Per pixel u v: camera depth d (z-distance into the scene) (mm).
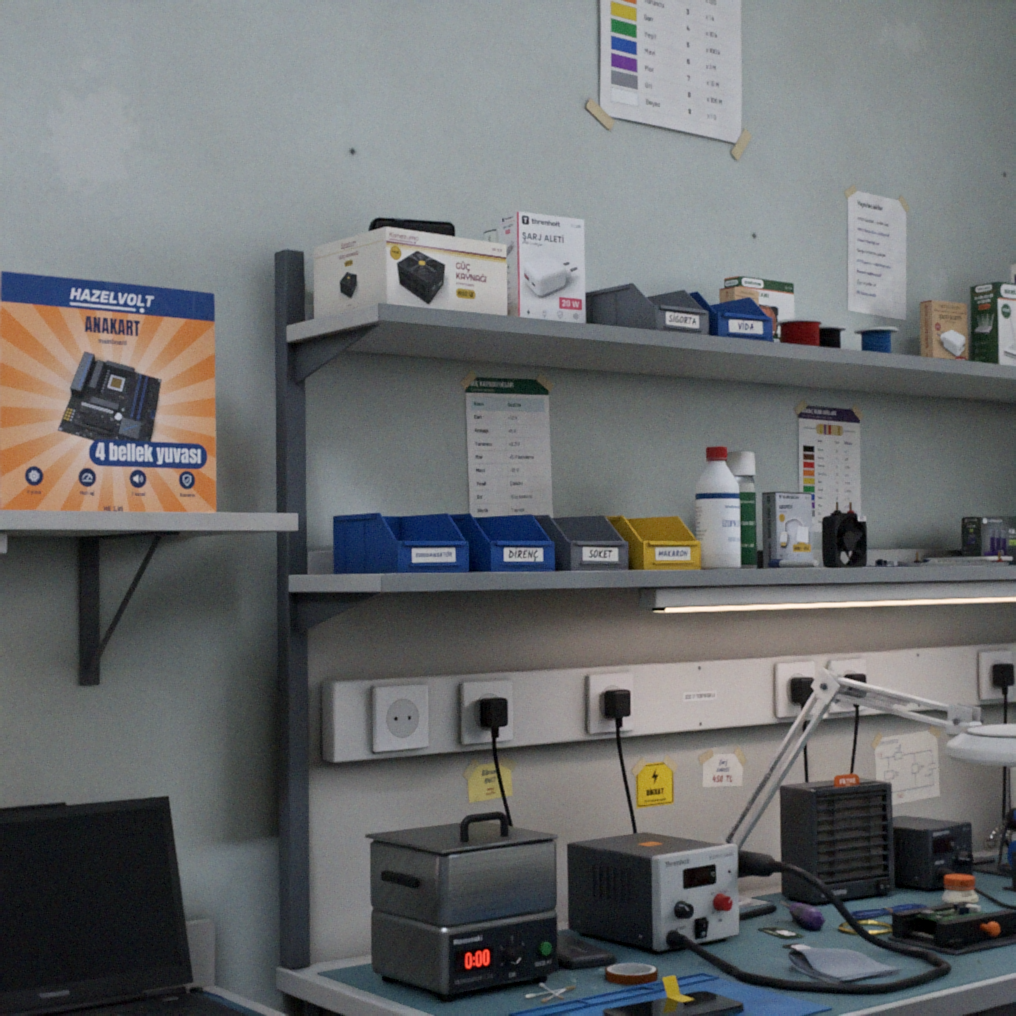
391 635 2289
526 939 2042
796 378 2682
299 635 2189
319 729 2217
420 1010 1954
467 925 1993
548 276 2297
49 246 2063
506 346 2258
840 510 2878
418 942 2008
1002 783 3049
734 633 2669
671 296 2428
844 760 2807
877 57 2980
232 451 2200
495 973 2011
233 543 2196
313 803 2208
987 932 2227
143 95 2145
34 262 2051
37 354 1878
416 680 2272
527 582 2131
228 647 2186
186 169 2176
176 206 2166
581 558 2217
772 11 2828
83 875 1972
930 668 2895
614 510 2581
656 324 2310
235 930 2176
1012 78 3207
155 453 1966
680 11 2700
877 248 2960
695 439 2687
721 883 2275
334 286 2153
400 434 2356
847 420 2897
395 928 2046
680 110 2688
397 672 2293
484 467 2438
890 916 2439
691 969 2131
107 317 1933
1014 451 3167
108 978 1946
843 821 2554
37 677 2034
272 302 2243
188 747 2147
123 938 1972
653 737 2560
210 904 2157
